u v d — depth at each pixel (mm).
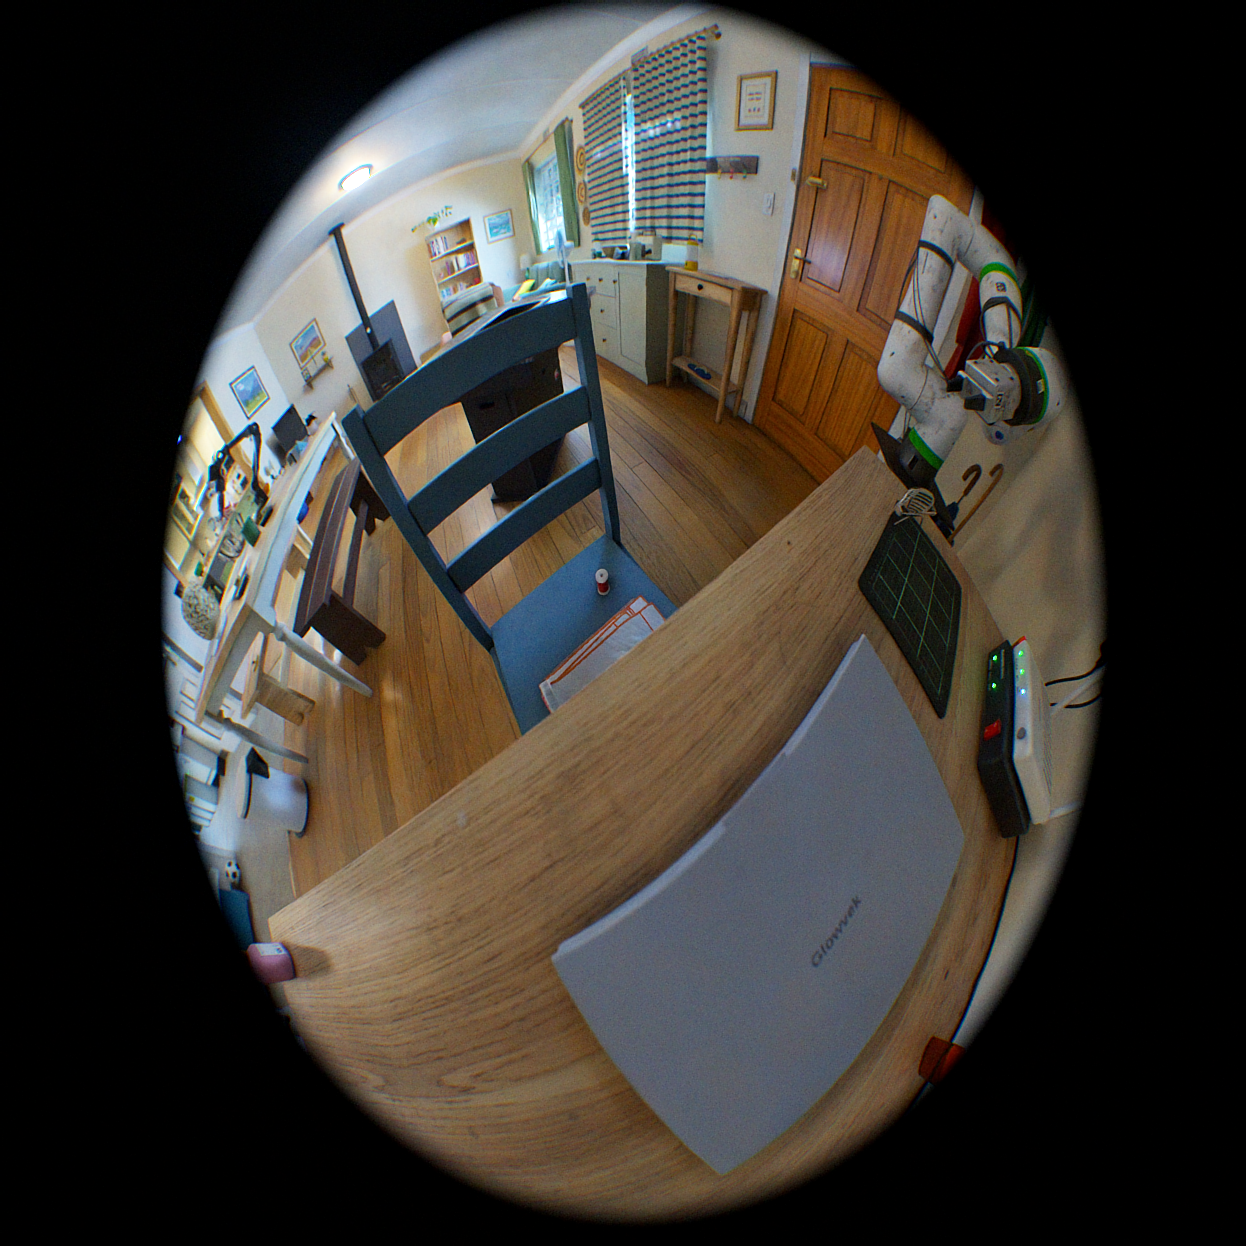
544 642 549
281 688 622
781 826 136
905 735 148
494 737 883
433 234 1770
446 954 109
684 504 1348
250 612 289
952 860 90
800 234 726
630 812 167
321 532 808
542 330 316
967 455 543
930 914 78
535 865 149
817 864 122
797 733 172
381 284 1748
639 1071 70
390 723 872
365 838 641
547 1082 71
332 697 889
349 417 187
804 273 856
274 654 965
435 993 91
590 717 195
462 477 356
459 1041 75
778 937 106
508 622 569
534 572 1186
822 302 868
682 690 202
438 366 248
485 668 995
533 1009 101
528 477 1307
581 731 190
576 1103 63
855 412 1034
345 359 1968
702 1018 87
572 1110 59
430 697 935
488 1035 84
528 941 125
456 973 104
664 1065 72
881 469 350
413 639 1047
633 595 593
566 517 1326
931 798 121
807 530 272
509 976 111
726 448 1579
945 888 82
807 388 1230
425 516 339
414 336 2659
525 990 107
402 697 926
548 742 187
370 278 1557
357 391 2419
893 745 147
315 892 91
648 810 167
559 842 157
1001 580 342
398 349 2578
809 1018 74
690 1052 76
